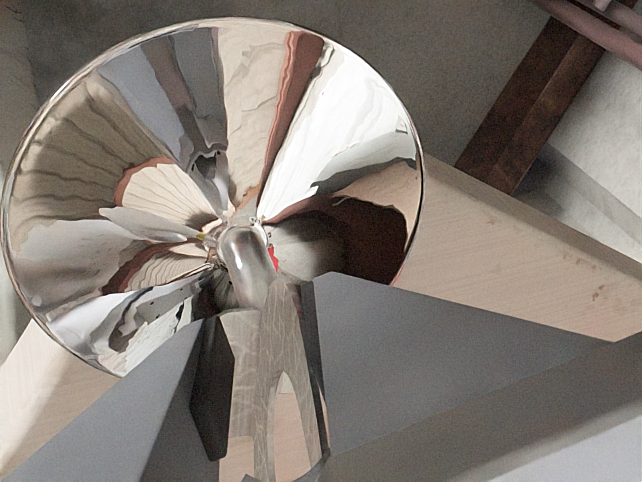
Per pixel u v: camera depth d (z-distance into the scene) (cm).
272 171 20.3
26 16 93.6
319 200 21.1
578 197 116.1
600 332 33.0
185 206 19.7
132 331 20.8
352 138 21.3
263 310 15.6
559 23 120.9
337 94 20.9
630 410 6.0
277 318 14.7
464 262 29.4
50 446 10.1
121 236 19.7
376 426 7.7
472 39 116.4
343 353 10.0
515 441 6.0
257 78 20.0
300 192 20.7
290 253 20.9
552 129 118.9
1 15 75.4
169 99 19.4
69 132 19.0
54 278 19.8
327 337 10.8
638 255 105.7
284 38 20.2
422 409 7.7
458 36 115.4
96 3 96.0
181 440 10.2
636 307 33.4
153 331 20.9
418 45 113.5
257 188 20.1
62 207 19.4
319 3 106.3
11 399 25.6
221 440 11.2
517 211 31.2
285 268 21.1
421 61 114.4
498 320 9.4
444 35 114.6
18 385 25.7
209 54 19.6
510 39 118.8
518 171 120.1
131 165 19.4
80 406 25.4
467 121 120.1
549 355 8.0
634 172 106.5
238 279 18.4
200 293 20.6
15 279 19.7
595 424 6.0
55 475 9.1
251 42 19.9
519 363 8.1
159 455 9.1
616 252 35.7
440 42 114.6
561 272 31.3
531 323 9.0
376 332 10.4
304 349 13.3
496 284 30.2
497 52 118.7
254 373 16.1
